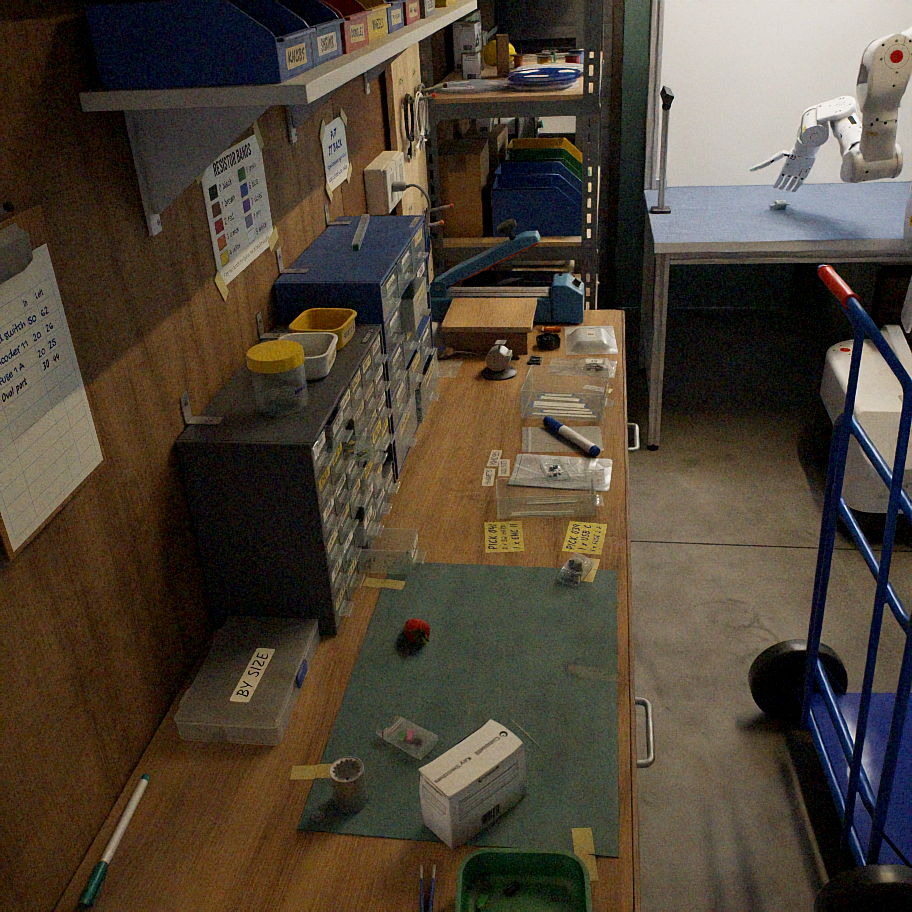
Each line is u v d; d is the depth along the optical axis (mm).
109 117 886
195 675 1077
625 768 925
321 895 818
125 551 936
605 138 3978
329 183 1585
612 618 1125
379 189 1824
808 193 3198
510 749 860
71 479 807
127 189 923
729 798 1872
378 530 1324
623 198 4086
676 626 2341
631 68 3834
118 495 920
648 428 3097
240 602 1123
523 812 883
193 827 889
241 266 1213
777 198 3161
